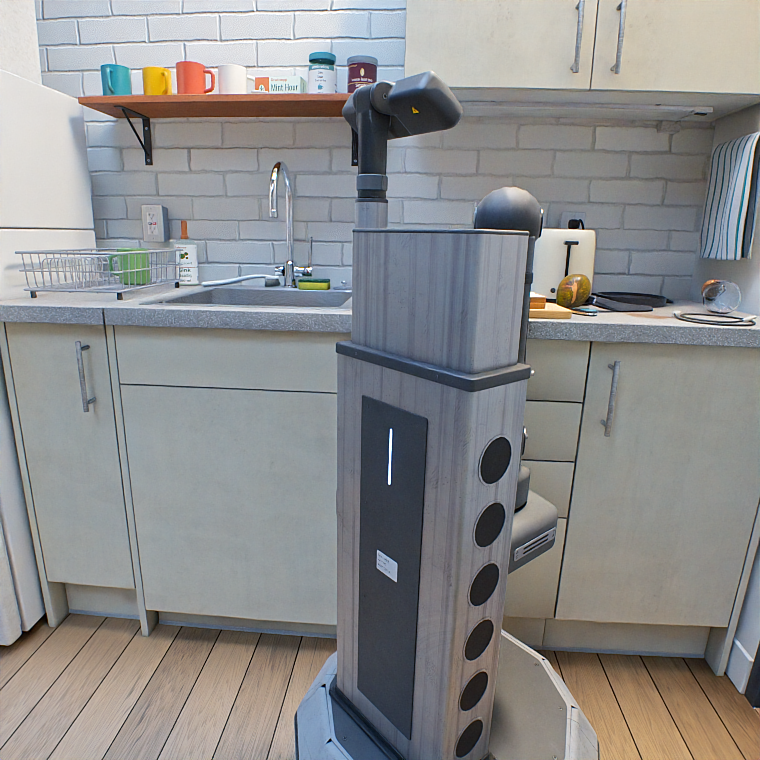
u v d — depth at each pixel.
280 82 1.512
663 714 1.236
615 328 1.102
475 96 1.333
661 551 1.268
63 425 1.305
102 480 1.336
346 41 1.552
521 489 0.847
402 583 0.766
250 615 1.395
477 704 0.785
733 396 1.159
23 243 1.339
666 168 1.573
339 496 0.864
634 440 1.202
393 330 0.725
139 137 1.607
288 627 1.474
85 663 1.352
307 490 1.287
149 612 1.455
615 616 1.324
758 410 1.162
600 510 1.253
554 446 1.220
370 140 0.798
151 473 1.308
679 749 1.146
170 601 1.404
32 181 1.358
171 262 1.763
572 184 1.606
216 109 1.530
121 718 1.198
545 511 0.864
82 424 1.300
